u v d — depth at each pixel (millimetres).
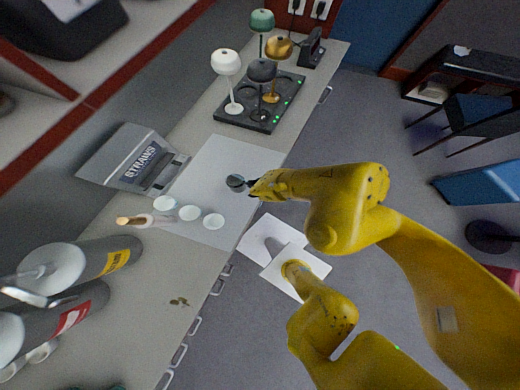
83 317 406
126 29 245
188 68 580
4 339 292
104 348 440
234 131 660
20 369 424
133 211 555
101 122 421
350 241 153
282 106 660
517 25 1308
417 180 1568
